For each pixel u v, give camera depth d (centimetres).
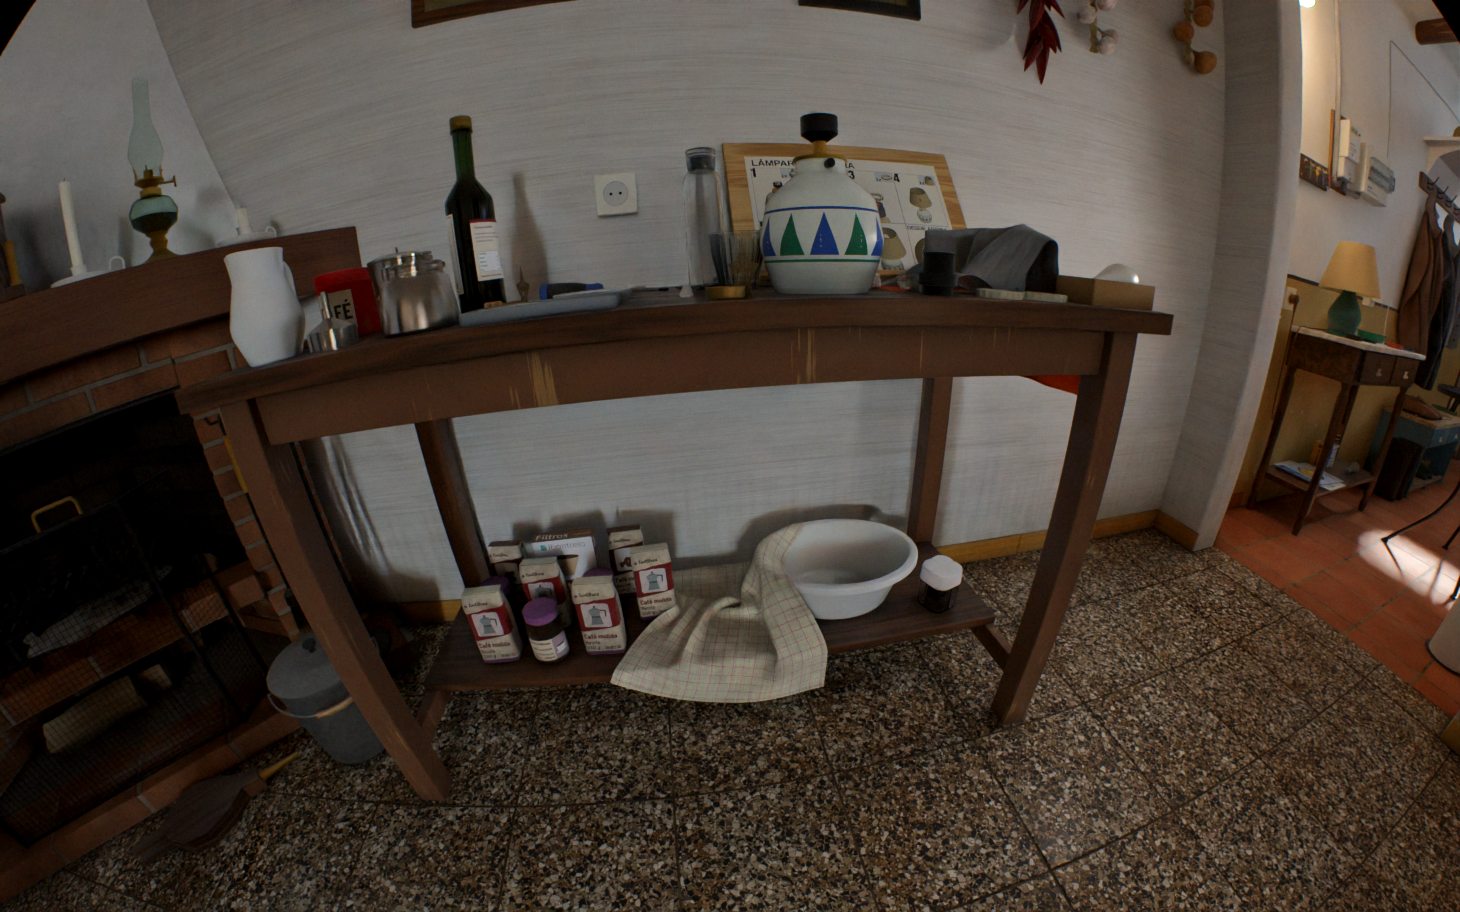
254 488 50.2
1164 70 89.8
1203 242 113.1
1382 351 103.0
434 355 45.2
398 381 50.1
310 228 84.6
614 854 72.7
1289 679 83.3
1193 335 126.3
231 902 51.1
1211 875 52.4
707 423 118.6
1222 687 87.5
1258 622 103.4
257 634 110.4
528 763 89.5
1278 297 102.1
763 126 91.8
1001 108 94.0
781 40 83.9
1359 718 66.3
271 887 56.1
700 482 124.7
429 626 128.7
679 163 93.2
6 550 39.8
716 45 83.1
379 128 79.2
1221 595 116.9
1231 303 113.2
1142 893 54.2
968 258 74.8
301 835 67.0
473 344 45.5
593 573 102.8
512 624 93.8
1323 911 38.3
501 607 89.3
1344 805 51.8
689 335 53.1
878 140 95.4
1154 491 150.8
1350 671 78.5
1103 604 122.3
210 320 75.1
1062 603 78.3
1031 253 58.4
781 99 89.6
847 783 84.3
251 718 83.2
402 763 73.9
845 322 49.9
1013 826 71.1
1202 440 132.7
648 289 73.8
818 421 122.3
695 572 122.9
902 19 83.5
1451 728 48.9
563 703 104.8
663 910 63.8
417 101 78.5
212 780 69.1
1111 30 79.9
